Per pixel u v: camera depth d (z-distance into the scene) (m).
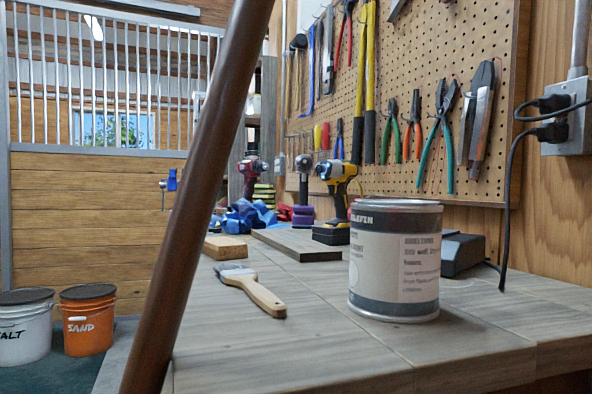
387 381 0.275
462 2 0.744
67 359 2.096
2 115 2.327
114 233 2.646
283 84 1.925
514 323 0.380
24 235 2.463
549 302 0.454
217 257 0.666
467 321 0.384
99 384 1.842
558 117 0.534
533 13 0.626
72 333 2.102
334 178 0.872
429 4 0.839
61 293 2.141
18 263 2.462
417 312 0.377
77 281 2.584
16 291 2.193
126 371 0.282
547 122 0.553
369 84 1.028
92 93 2.558
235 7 0.292
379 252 0.380
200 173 0.283
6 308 1.972
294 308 0.416
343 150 1.256
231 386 0.251
